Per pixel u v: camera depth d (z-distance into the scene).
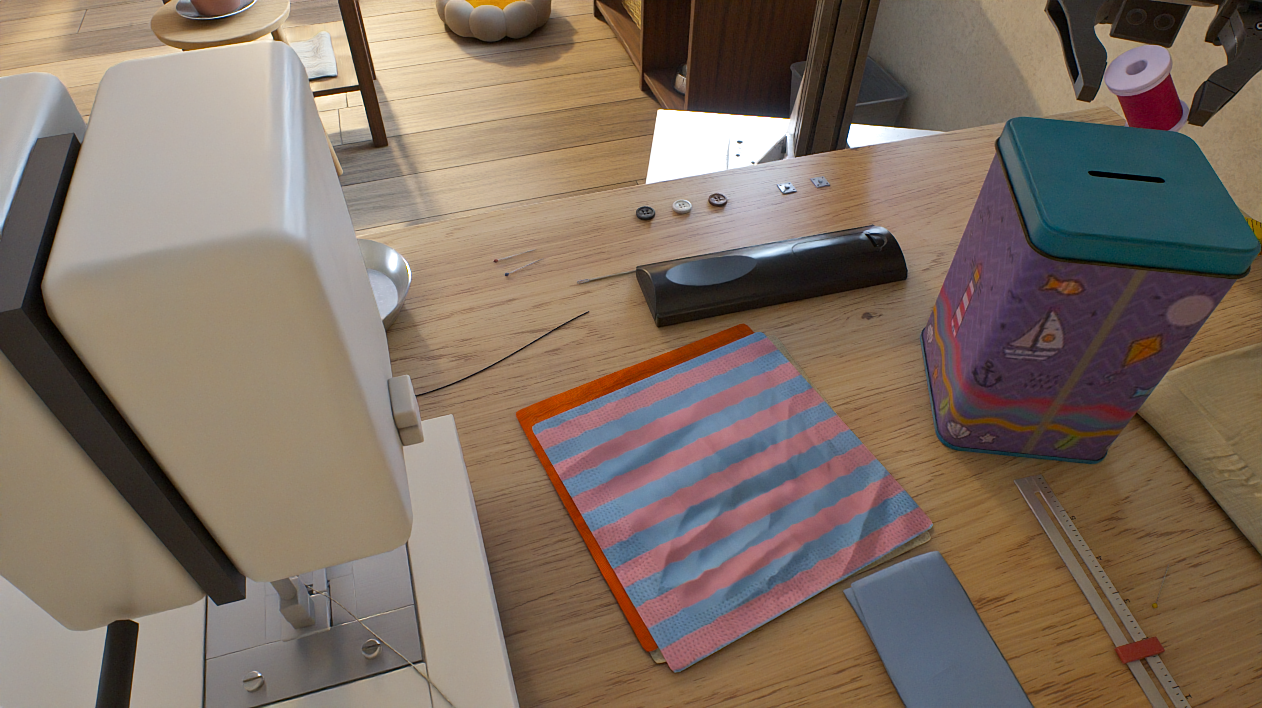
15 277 0.143
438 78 2.217
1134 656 0.379
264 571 0.218
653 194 0.630
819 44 0.896
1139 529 0.432
